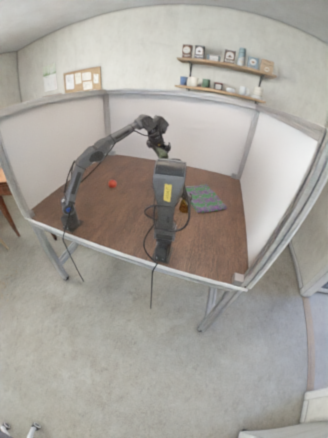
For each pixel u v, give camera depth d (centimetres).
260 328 113.7
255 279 59.0
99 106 125.5
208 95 103.0
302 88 113.2
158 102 120.1
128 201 103.5
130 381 87.0
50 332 103.8
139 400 78.0
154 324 117.7
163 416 70.5
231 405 73.5
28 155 81.3
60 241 170.4
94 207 97.8
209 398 78.8
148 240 81.3
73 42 141.7
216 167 140.2
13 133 67.0
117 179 123.5
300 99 121.7
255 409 68.1
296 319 115.8
